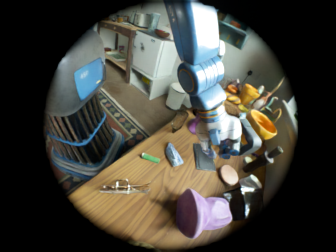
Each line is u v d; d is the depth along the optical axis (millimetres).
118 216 206
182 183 297
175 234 211
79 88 363
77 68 320
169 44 1277
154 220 221
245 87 769
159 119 1518
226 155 275
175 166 325
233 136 234
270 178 393
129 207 225
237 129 232
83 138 573
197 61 171
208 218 184
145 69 1499
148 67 1451
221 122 233
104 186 215
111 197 227
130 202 232
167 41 1220
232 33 1068
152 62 1373
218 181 331
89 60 366
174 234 211
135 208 227
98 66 435
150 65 1415
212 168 351
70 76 304
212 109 224
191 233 170
